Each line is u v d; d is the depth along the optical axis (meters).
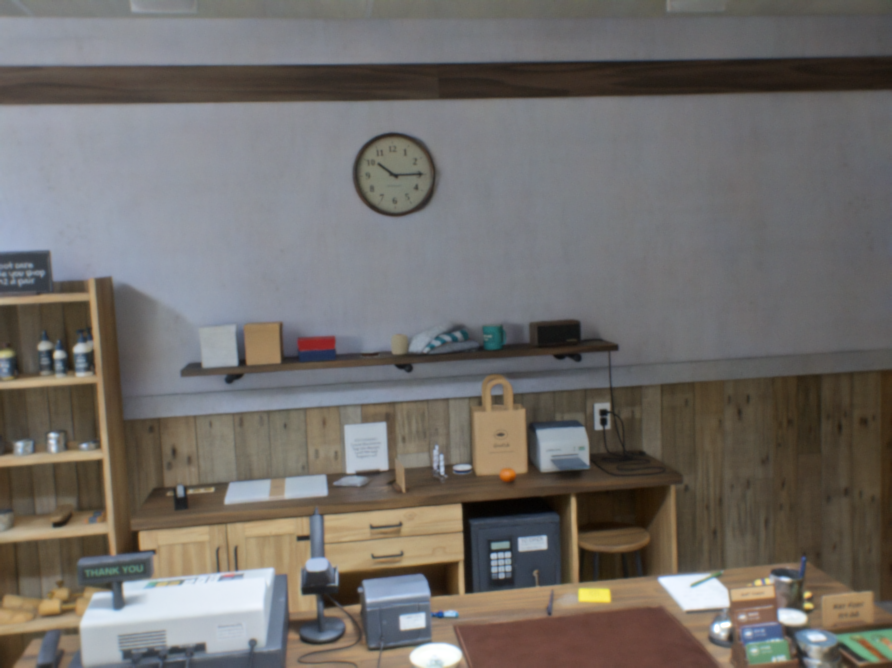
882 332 3.980
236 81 3.448
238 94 3.454
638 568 3.549
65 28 3.361
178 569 3.178
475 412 3.501
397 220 3.612
